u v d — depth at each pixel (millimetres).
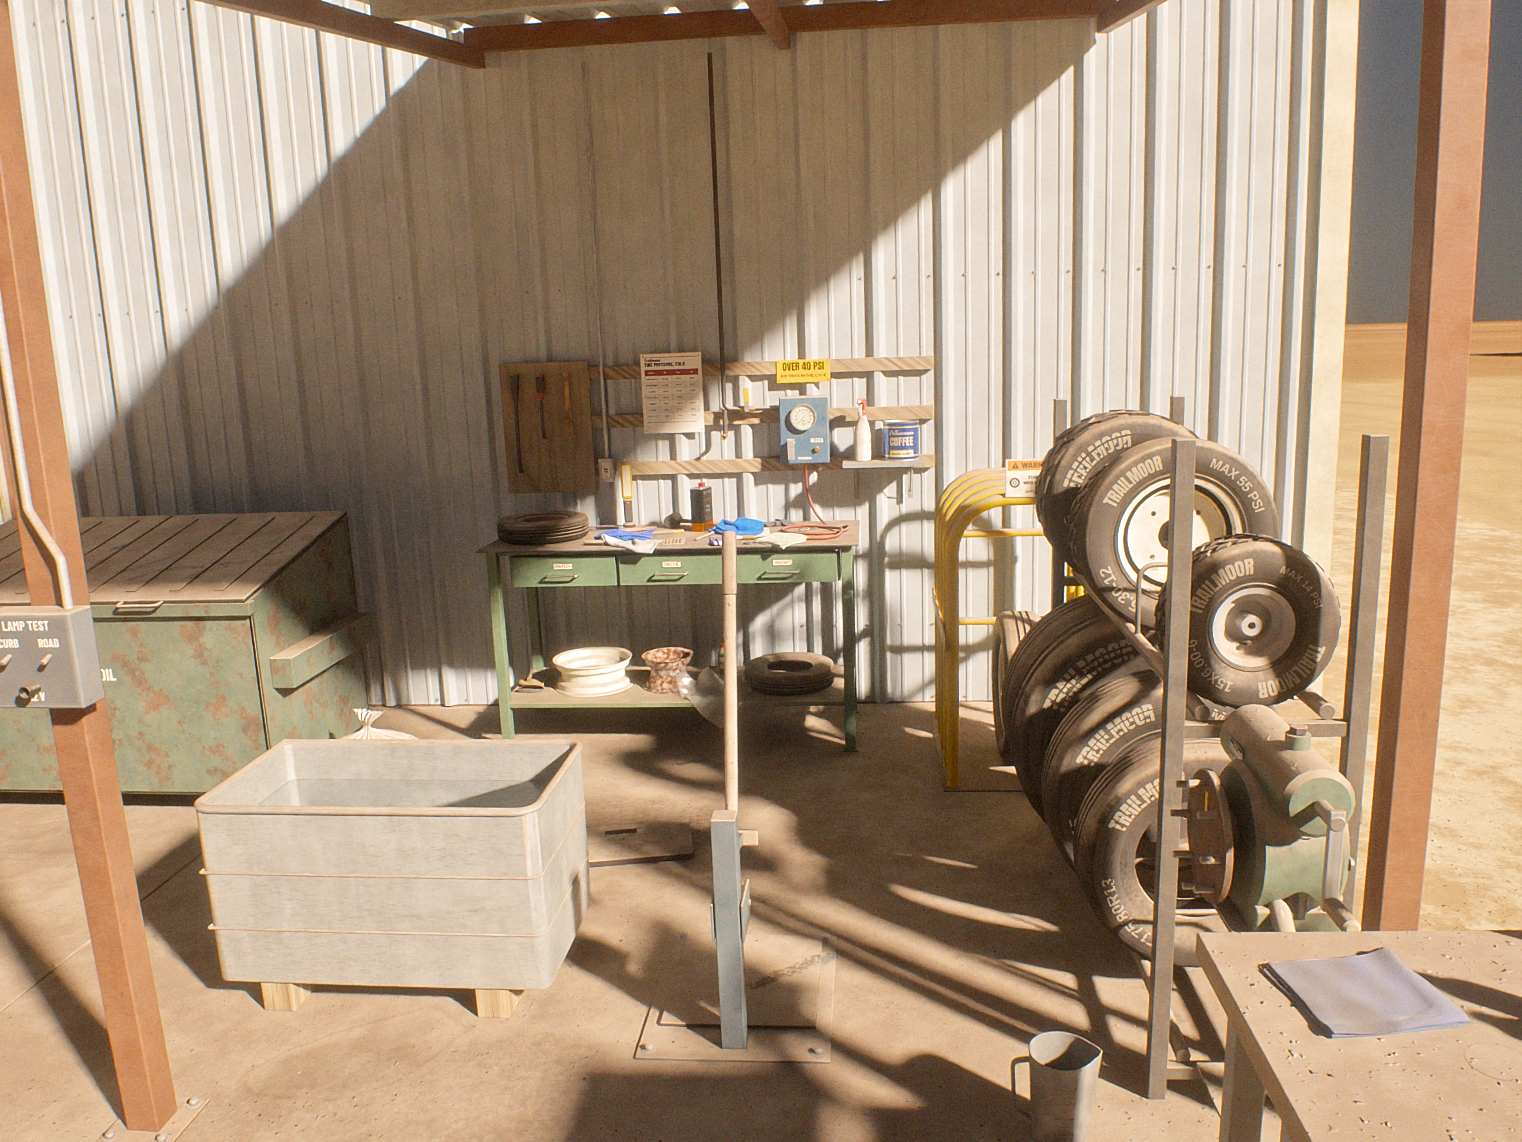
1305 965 1446
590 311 5181
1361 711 2331
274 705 4288
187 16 5059
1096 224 4920
